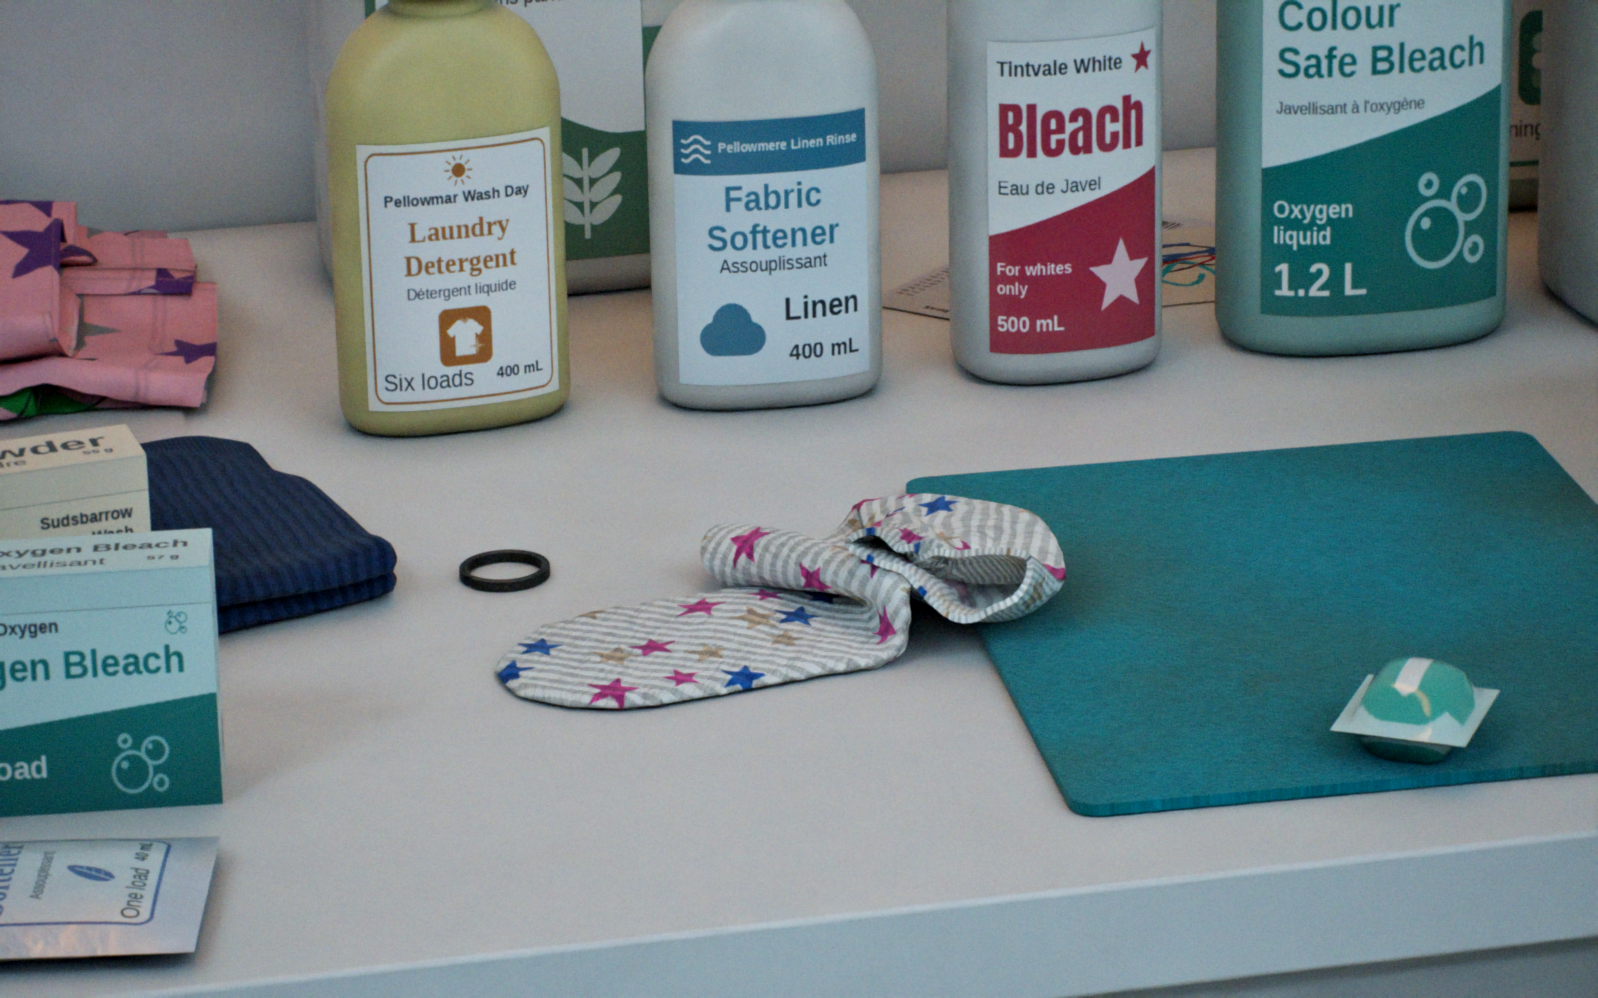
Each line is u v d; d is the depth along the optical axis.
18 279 1.721
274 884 1.292
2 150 1.879
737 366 1.655
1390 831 1.306
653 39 1.775
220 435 1.656
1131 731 1.368
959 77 1.662
